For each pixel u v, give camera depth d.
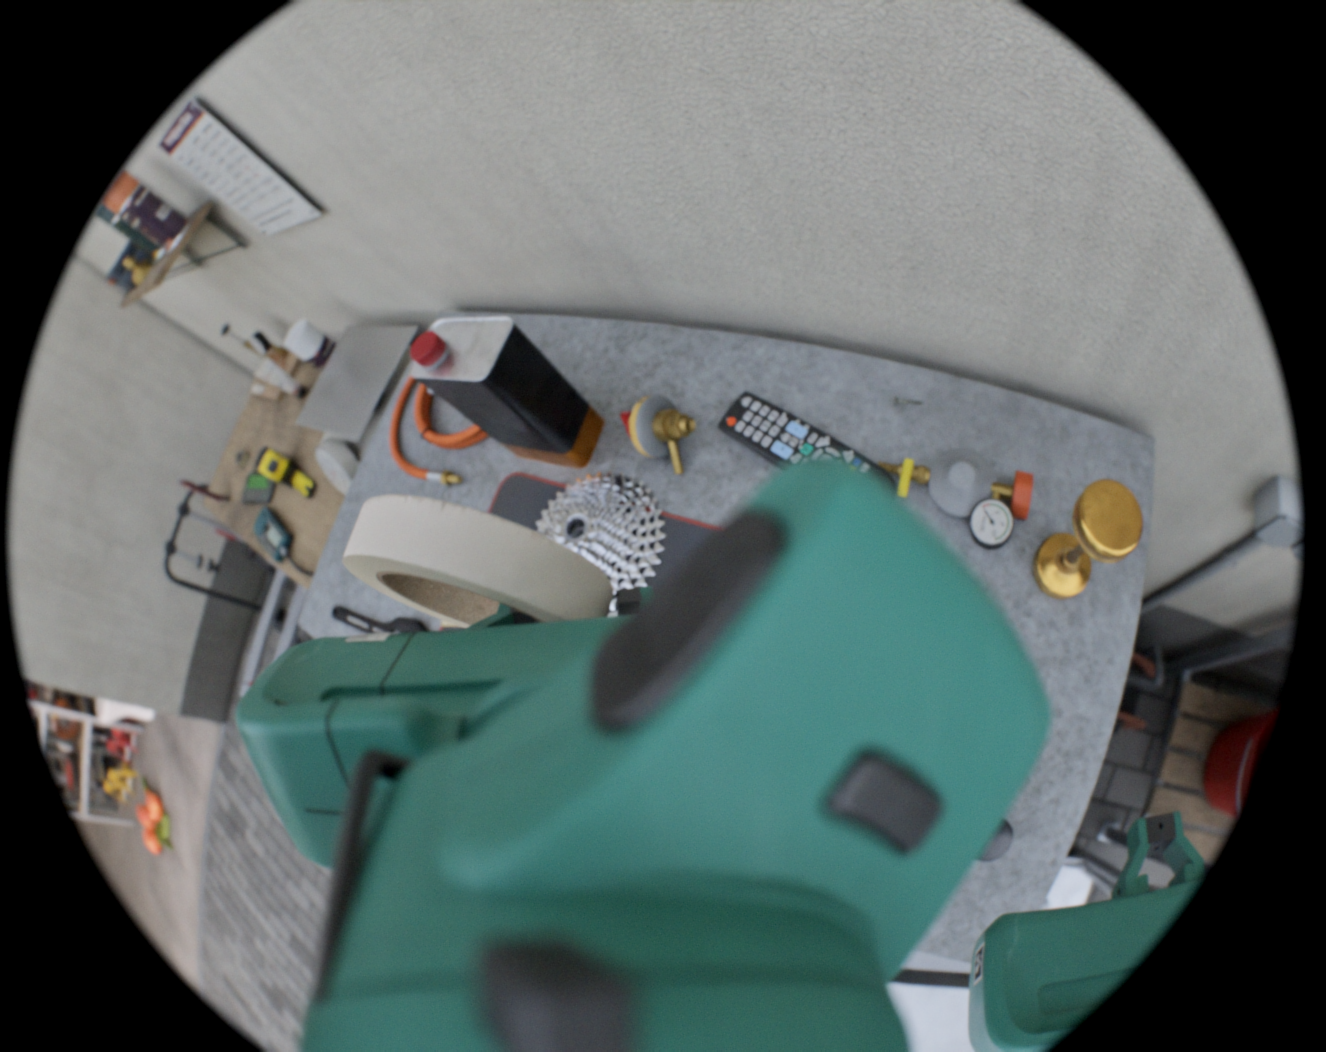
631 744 0.055
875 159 0.332
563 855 0.051
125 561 1.632
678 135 0.382
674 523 0.568
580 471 0.630
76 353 1.204
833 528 0.059
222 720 2.201
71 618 1.388
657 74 0.322
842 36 0.237
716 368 0.610
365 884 0.058
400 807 0.071
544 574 0.193
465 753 0.073
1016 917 0.170
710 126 0.362
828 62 0.263
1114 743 1.043
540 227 0.573
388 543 0.183
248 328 1.364
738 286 0.565
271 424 1.189
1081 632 0.400
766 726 0.057
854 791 0.058
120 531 1.589
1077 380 0.441
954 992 0.386
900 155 0.317
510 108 0.392
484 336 0.479
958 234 0.363
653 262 0.576
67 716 2.024
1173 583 0.686
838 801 0.058
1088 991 0.122
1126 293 0.309
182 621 1.947
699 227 0.493
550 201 0.520
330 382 0.903
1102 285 0.319
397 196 0.570
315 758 0.111
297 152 0.495
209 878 2.015
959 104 0.248
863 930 0.060
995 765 0.069
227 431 1.992
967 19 0.181
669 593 0.076
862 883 0.062
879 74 0.256
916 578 0.062
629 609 0.221
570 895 0.050
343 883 0.057
